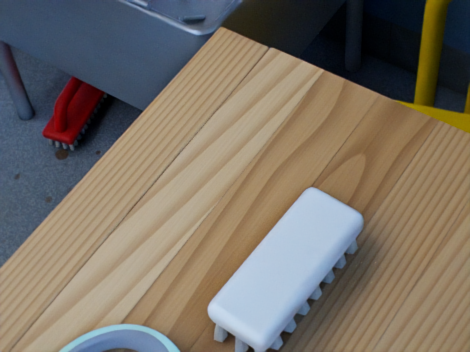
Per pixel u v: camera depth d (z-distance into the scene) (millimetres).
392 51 1691
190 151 614
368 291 544
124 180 604
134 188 600
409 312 535
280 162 603
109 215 589
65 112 1608
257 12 1232
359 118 620
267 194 590
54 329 545
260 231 574
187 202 590
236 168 603
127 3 1195
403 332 528
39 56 1440
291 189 590
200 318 542
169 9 1486
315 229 534
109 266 567
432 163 594
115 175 607
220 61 659
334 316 537
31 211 1582
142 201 593
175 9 1485
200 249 569
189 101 639
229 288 515
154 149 617
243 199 589
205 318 542
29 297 558
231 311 507
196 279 557
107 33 1273
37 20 1361
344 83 639
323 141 611
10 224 1569
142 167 609
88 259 572
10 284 565
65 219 590
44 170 1631
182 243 573
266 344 500
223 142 616
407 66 1697
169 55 1221
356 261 557
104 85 1384
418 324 530
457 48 1591
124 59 1296
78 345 523
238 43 668
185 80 651
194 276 559
